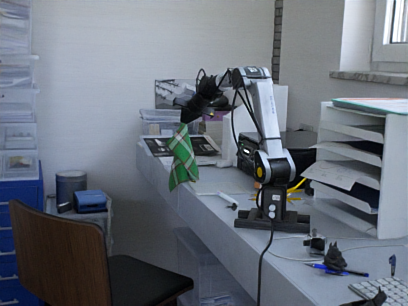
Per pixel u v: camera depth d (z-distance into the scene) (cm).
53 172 282.5
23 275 190.7
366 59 238.6
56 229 167.4
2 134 232.8
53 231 168.6
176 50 288.7
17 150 234.3
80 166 285.6
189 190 197.1
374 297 106.8
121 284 197.0
